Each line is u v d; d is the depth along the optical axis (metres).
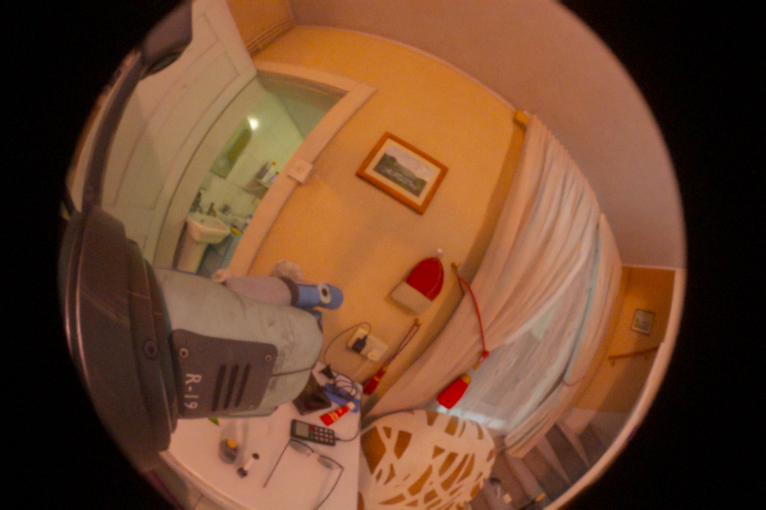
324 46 0.712
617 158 0.310
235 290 0.058
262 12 0.368
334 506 0.148
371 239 0.750
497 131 0.742
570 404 0.820
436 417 0.540
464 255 0.756
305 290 0.102
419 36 0.602
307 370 0.079
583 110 0.335
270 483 0.147
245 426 0.248
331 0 0.416
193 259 1.170
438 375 0.616
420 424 0.502
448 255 0.755
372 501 0.287
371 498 0.290
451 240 0.754
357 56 0.719
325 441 0.325
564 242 0.621
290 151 2.090
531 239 0.596
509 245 0.582
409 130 0.739
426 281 0.699
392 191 0.725
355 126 0.735
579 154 0.584
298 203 0.742
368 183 0.744
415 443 0.428
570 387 0.599
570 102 0.374
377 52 0.719
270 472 0.174
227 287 0.055
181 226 0.964
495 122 0.740
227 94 0.654
